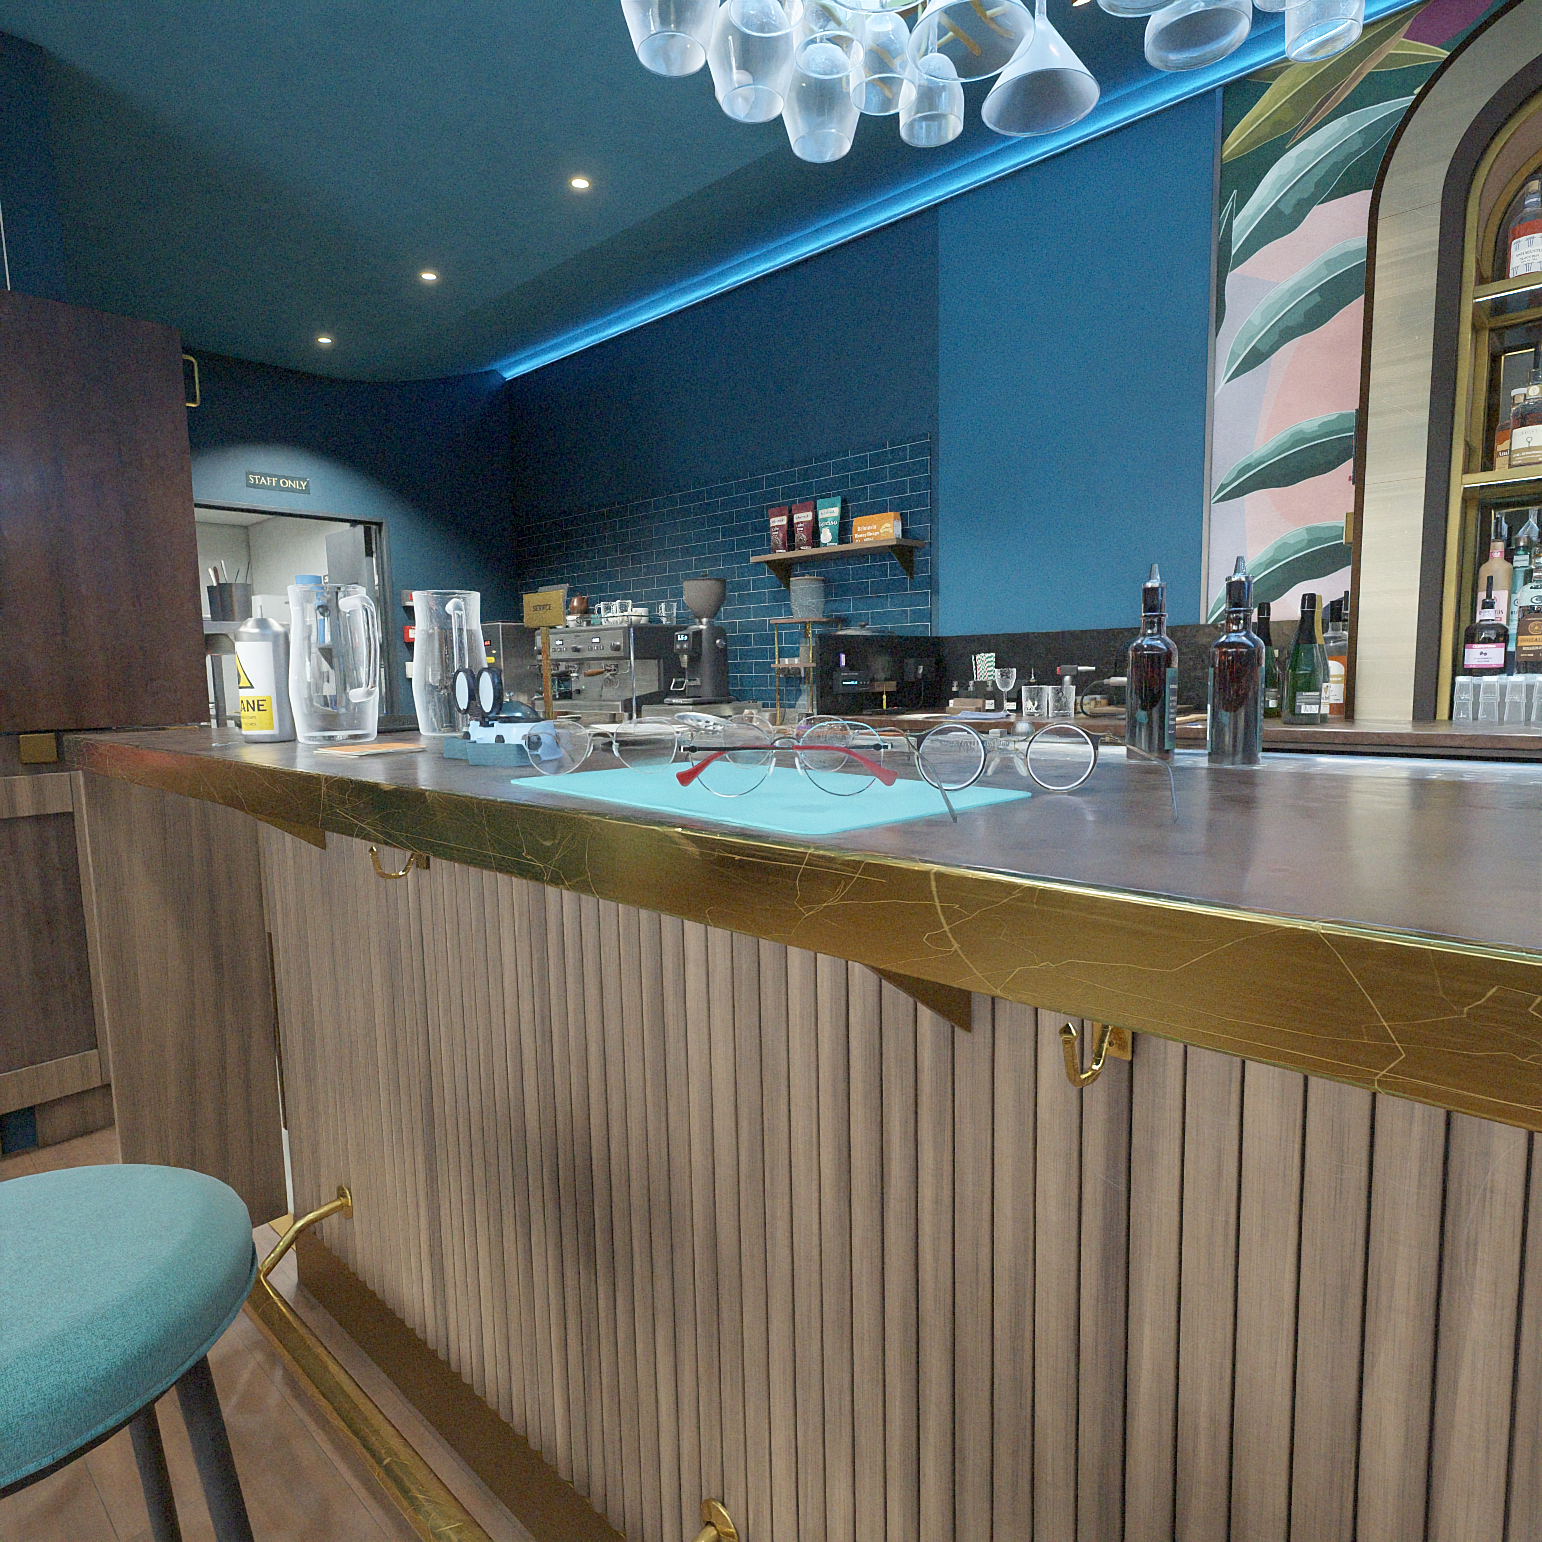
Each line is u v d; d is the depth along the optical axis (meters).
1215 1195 0.616
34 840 2.349
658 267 3.845
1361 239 2.691
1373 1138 0.566
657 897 0.531
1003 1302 0.736
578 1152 1.129
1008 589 3.541
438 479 5.363
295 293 3.825
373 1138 1.557
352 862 1.507
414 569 5.291
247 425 4.630
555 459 5.404
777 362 4.208
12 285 2.306
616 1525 1.153
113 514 2.411
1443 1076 0.284
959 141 3.050
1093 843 0.446
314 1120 1.733
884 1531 0.855
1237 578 0.764
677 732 1.086
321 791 0.841
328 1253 1.738
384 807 0.758
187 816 1.677
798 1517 0.935
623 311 4.689
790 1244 0.903
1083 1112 0.680
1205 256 2.971
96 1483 1.406
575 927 1.094
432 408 5.313
